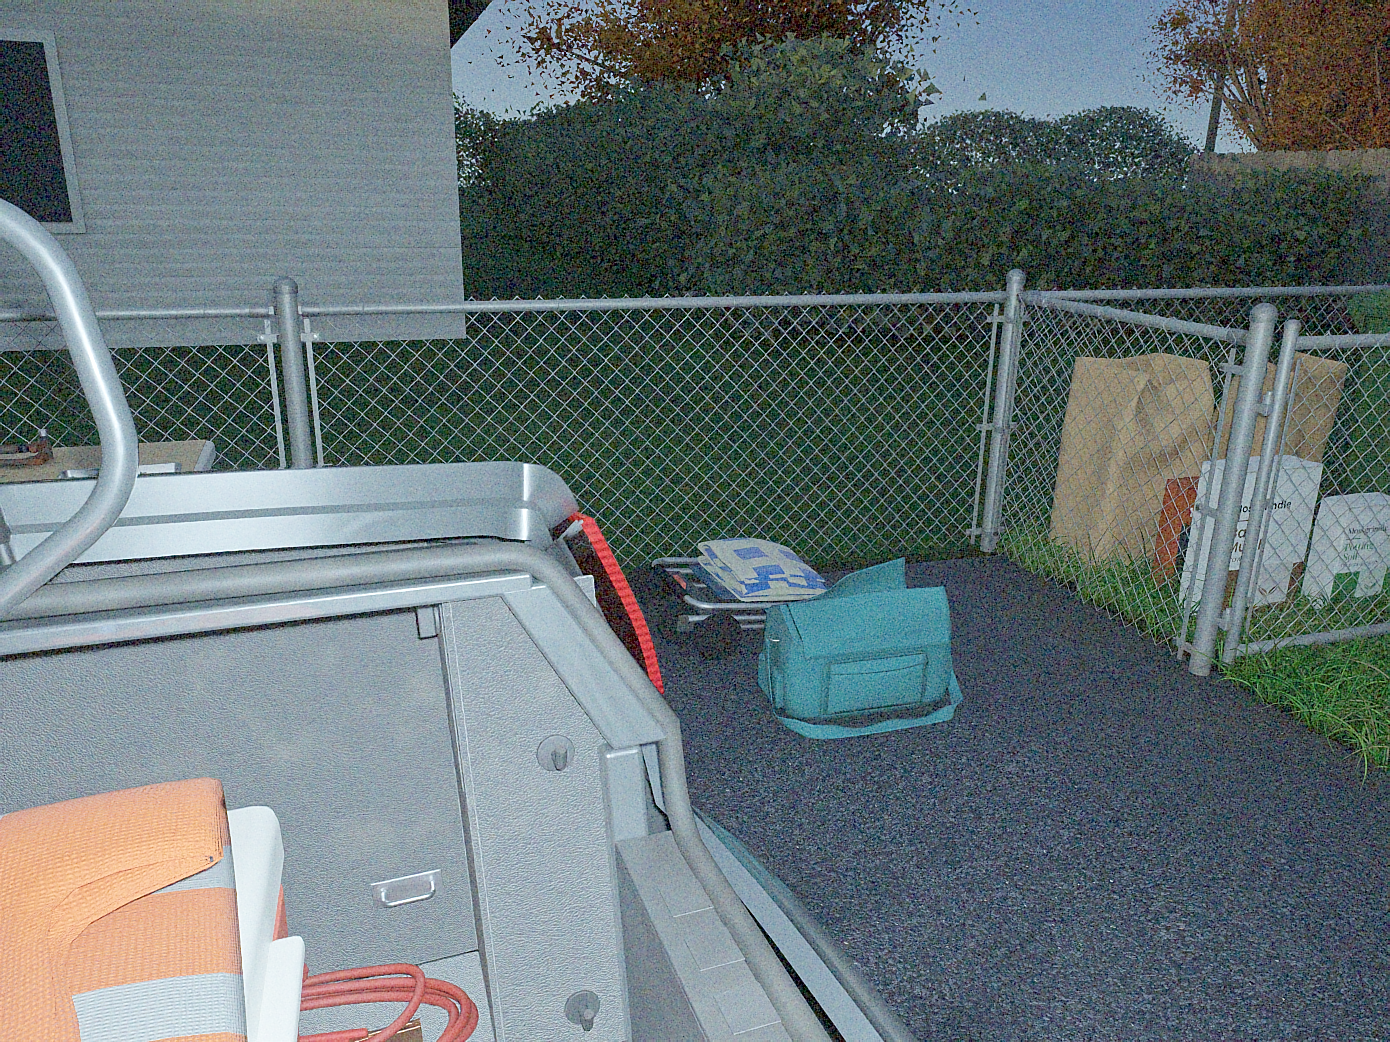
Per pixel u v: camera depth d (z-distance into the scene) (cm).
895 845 230.2
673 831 86.2
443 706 101.7
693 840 84.3
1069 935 203.5
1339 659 308.4
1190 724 284.7
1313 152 1138.0
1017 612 357.8
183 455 248.9
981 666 317.0
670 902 77.5
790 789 250.8
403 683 100.0
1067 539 393.6
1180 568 360.9
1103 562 364.8
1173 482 358.1
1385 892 217.6
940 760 264.7
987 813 242.6
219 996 49.6
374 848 102.3
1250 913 210.6
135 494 78.8
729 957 70.7
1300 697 291.9
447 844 104.5
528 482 83.1
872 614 279.5
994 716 287.2
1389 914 211.0
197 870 55.6
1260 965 196.5
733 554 341.5
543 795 86.3
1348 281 1110.9
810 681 277.1
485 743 83.9
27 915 52.1
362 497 83.8
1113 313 335.5
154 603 72.8
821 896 213.3
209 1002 49.0
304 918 101.5
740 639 317.7
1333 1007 186.6
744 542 349.2
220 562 92.9
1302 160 1152.0
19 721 90.4
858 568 397.0
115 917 55.0
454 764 103.3
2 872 54.5
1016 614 356.1
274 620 75.2
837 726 276.5
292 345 312.4
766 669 287.1
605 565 88.2
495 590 79.7
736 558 338.2
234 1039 46.8
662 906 77.3
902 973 192.9
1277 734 280.3
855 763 262.6
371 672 98.9
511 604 80.3
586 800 87.5
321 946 102.5
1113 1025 181.7
